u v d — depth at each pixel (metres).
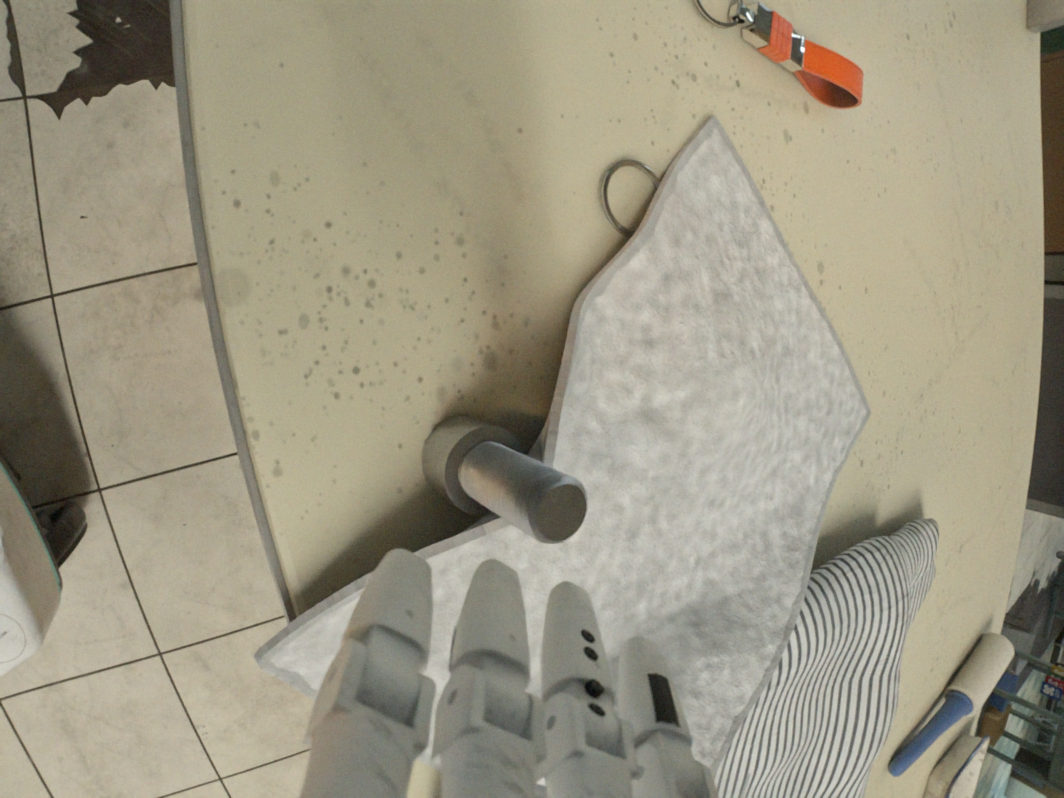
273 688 1.104
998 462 0.520
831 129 0.304
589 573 0.255
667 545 0.276
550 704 0.106
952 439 0.440
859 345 0.341
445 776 0.080
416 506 0.216
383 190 0.194
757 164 0.276
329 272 0.189
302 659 0.194
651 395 0.247
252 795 1.103
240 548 1.043
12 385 0.812
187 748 1.025
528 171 0.218
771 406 0.284
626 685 0.124
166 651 0.993
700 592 0.290
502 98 0.208
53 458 0.861
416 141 0.196
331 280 0.190
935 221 0.380
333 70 0.178
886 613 0.319
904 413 0.384
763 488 0.304
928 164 0.368
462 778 0.077
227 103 0.165
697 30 0.248
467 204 0.209
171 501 0.972
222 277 0.174
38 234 0.801
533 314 0.228
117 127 0.835
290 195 0.179
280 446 0.190
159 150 0.878
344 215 0.189
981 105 0.415
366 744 0.070
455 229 0.208
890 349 0.362
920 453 0.408
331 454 0.198
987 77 0.420
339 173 0.186
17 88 0.741
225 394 0.191
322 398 0.194
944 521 0.458
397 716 0.080
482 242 0.214
